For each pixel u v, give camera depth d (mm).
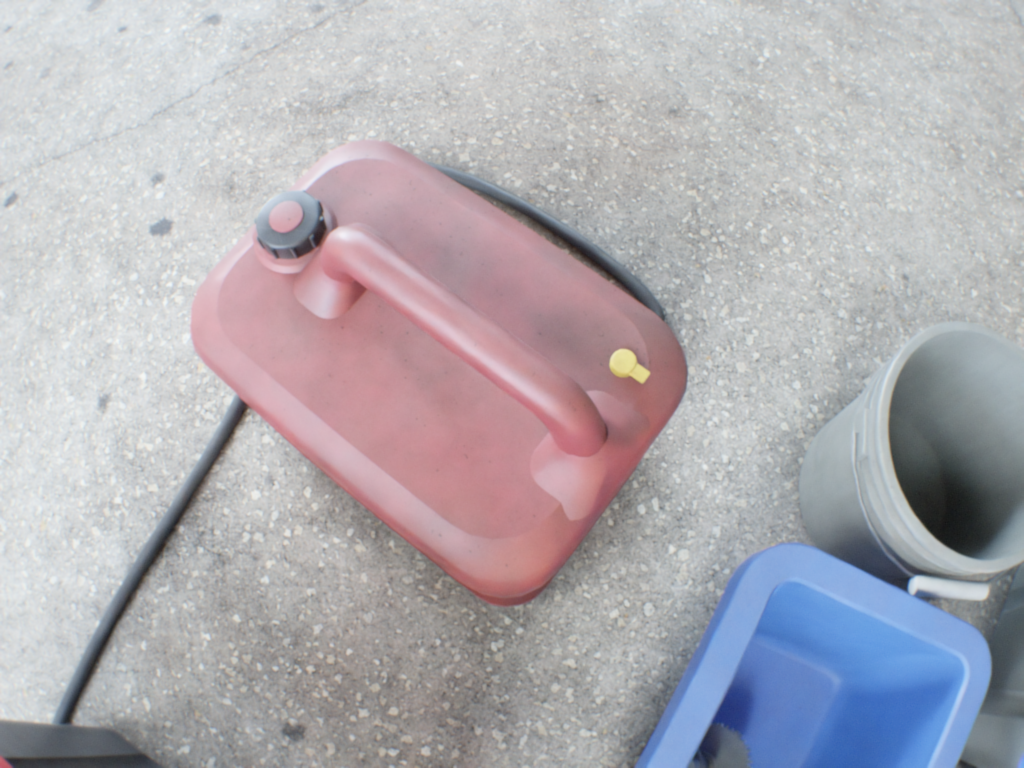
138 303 868
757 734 714
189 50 1013
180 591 756
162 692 717
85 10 1067
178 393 830
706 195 928
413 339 539
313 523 787
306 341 537
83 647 727
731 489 807
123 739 679
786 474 813
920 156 969
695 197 926
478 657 746
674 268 892
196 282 877
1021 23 1115
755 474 813
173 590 756
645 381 532
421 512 502
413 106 966
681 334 864
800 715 720
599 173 934
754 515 798
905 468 812
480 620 759
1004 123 1009
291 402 524
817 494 743
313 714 720
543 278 556
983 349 635
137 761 658
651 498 803
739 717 721
